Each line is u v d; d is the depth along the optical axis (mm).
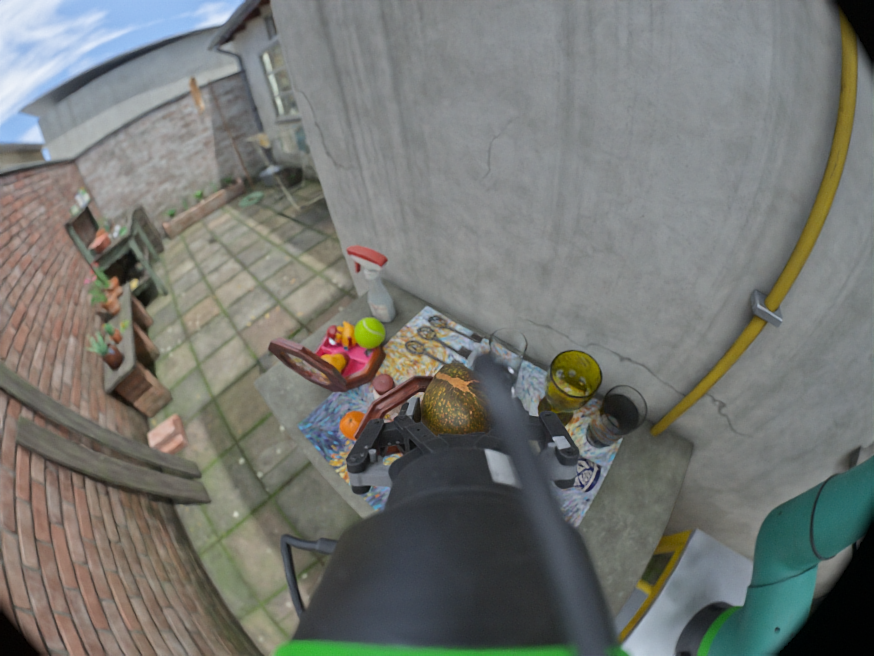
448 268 642
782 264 166
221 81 3475
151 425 1487
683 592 195
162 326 2249
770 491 224
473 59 321
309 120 655
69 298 1256
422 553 58
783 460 199
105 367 1313
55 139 2269
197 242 3420
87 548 356
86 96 2412
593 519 350
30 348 654
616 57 207
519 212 434
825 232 100
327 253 2612
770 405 221
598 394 515
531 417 197
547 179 367
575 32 217
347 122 571
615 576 263
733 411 287
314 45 476
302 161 4025
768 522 127
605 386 499
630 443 425
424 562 55
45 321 870
